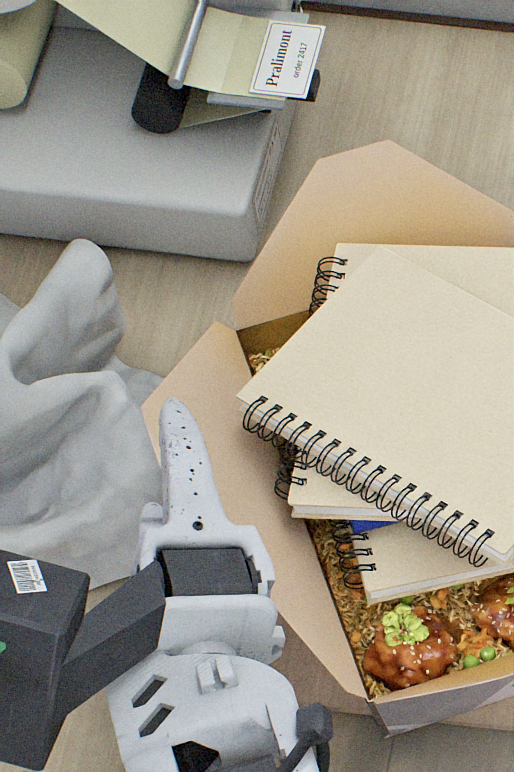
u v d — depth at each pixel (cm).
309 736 72.4
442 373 99.0
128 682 75.7
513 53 124.4
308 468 98.9
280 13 114.9
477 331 100.2
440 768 101.9
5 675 70.6
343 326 100.7
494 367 99.0
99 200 113.6
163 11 112.6
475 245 108.2
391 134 121.5
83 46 118.6
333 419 97.8
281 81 112.3
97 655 72.5
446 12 125.5
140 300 116.0
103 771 102.1
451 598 100.6
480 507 94.9
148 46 111.2
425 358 99.5
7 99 114.8
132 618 73.5
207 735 74.2
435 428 97.3
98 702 103.9
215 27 114.1
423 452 96.6
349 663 96.7
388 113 122.3
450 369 99.1
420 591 98.8
